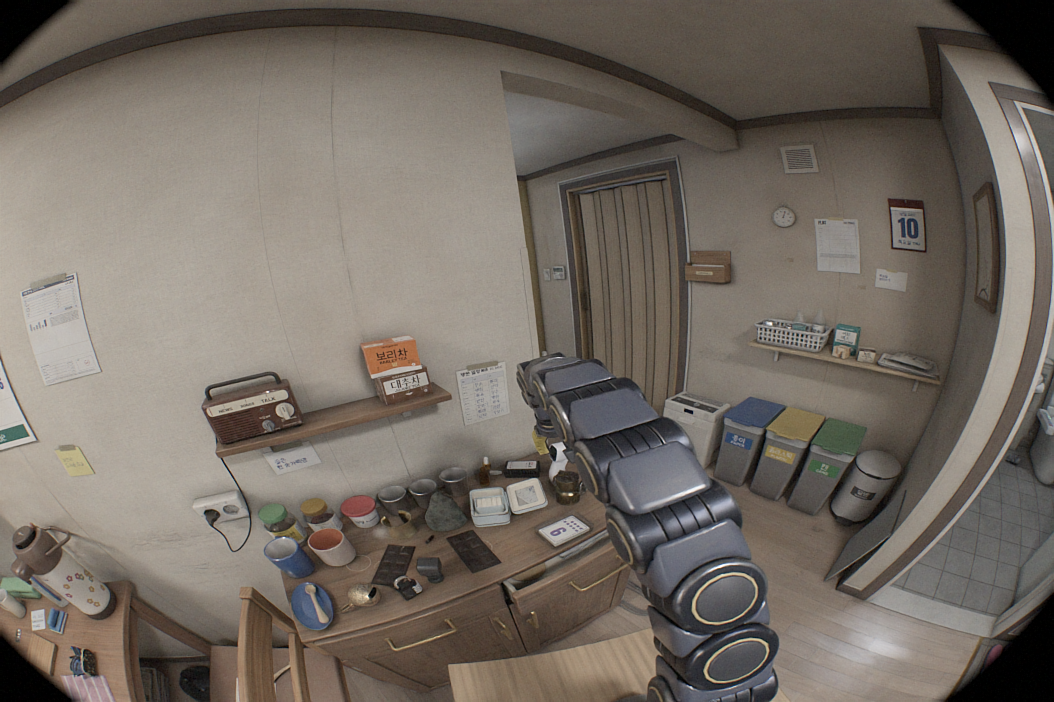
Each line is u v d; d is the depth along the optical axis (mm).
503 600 576
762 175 1316
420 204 700
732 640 104
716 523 151
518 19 542
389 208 670
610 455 193
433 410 845
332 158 575
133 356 464
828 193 1093
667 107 1011
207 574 581
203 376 555
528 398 501
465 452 924
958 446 466
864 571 672
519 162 2231
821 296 1314
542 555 624
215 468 591
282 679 395
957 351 738
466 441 917
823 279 1279
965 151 347
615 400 233
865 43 279
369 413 666
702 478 171
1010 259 274
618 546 165
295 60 436
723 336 1843
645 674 293
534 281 3051
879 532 726
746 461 1544
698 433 1790
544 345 3283
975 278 551
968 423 443
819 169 1070
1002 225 268
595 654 355
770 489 1440
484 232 795
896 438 1080
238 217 520
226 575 613
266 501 664
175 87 325
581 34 622
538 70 723
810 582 850
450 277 783
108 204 357
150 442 502
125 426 466
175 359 517
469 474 951
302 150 538
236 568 629
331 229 623
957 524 682
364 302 699
